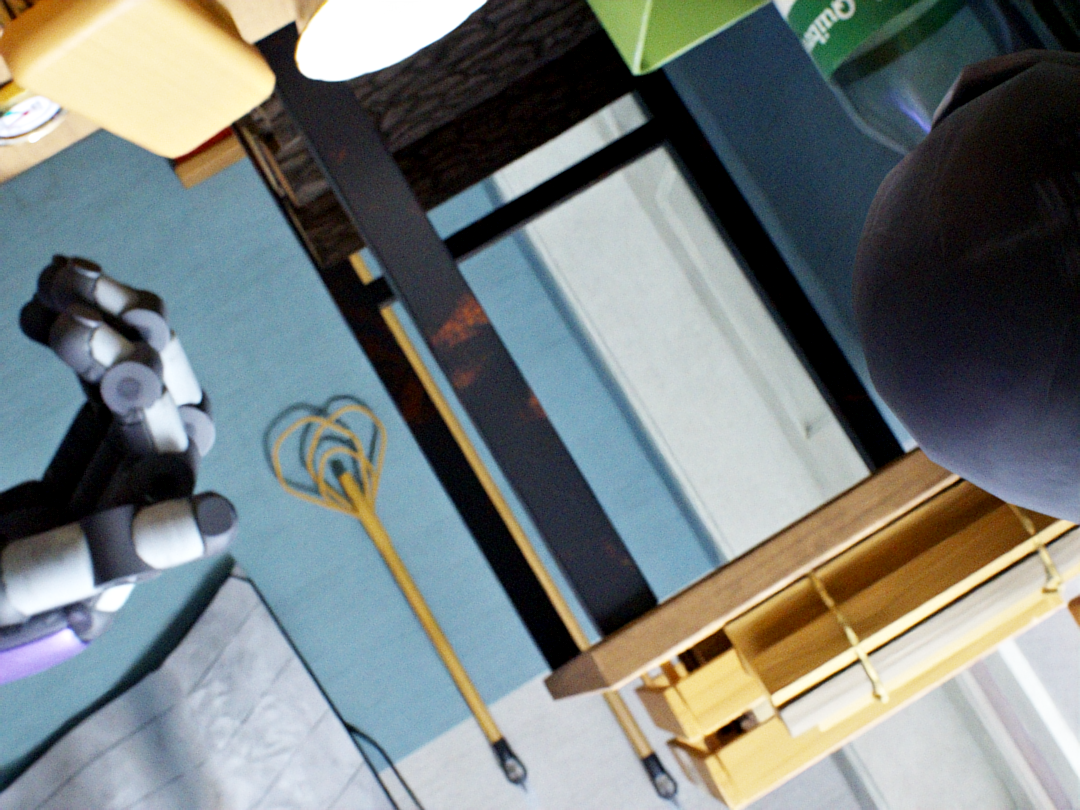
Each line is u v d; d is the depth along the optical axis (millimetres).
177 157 2846
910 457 790
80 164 2910
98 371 737
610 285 2609
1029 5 835
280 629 2747
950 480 789
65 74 622
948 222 89
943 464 97
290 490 2767
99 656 2767
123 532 731
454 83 1262
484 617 2786
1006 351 87
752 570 780
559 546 786
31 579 735
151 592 2786
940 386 91
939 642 846
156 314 765
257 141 1305
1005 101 91
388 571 2797
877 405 1533
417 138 1297
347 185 814
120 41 622
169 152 738
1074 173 86
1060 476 90
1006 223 87
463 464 1448
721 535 2563
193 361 2854
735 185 1494
